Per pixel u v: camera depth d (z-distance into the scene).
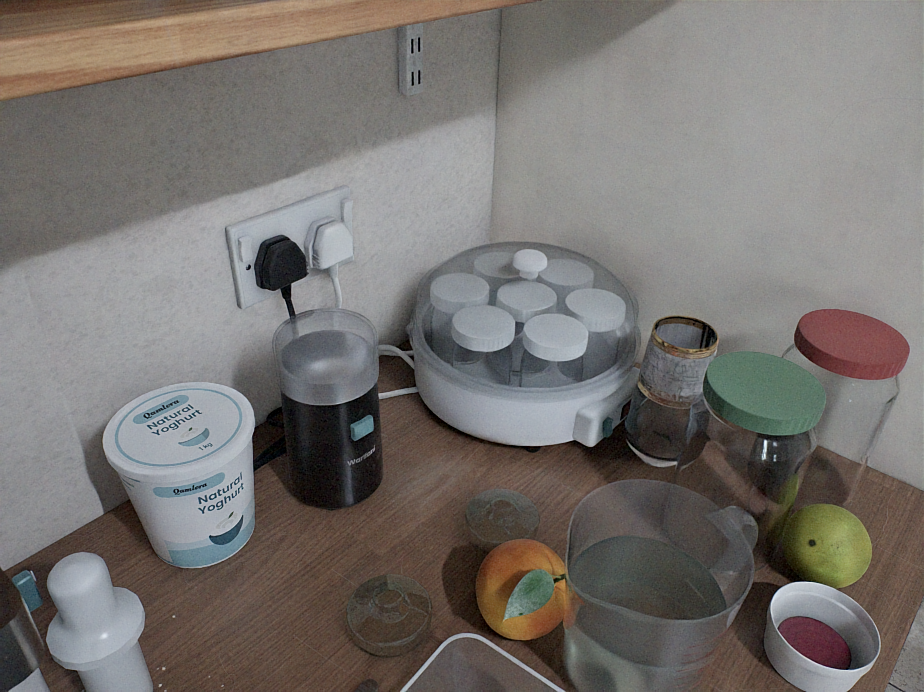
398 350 0.897
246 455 0.620
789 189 0.724
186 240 0.656
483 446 0.790
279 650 0.584
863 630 0.582
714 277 0.815
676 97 0.761
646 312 0.893
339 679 0.565
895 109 0.638
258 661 0.575
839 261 0.720
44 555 0.653
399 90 0.780
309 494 0.696
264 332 0.768
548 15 0.818
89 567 0.471
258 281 0.716
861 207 0.687
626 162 0.829
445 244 0.947
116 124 0.570
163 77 0.584
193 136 0.623
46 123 0.532
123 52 0.280
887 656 0.595
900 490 0.753
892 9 0.610
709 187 0.777
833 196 0.699
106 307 0.622
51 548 0.660
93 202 0.580
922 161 0.640
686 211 0.805
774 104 0.701
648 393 0.722
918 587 0.653
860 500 0.740
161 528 0.612
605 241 0.890
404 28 0.741
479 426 0.766
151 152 0.601
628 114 0.803
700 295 0.835
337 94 0.722
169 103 0.596
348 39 0.707
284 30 0.329
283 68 0.665
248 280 0.714
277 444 0.775
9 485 0.617
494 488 0.738
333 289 0.822
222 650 0.582
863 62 0.639
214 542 0.633
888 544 0.693
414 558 0.663
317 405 0.636
